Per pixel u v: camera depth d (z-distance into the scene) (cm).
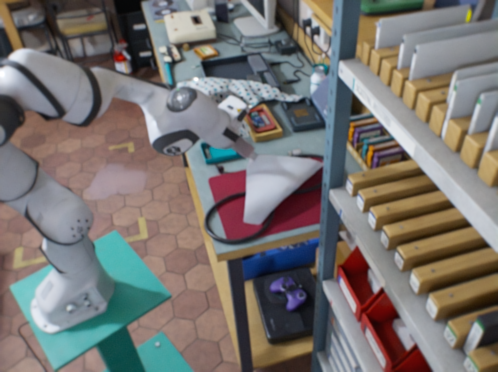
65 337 122.7
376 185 100.2
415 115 68.8
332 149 95.6
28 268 235.7
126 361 153.4
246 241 121.8
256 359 176.0
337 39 80.9
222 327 206.2
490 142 55.7
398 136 68.1
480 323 66.8
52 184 109.5
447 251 84.7
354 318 115.0
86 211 106.1
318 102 163.5
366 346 109.4
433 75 70.5
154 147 108.4
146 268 138.9
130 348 151.3
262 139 153.9
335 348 134.2
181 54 205.3
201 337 202.9
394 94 73.4
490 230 52.8
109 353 145.7
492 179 55.6
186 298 218.4
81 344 121.0
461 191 56.4
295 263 205.9
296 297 185.3
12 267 236.6
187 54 205.1
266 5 196.8
